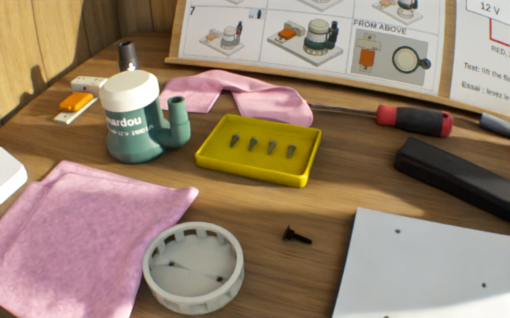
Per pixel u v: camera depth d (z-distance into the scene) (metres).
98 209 0.341
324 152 0.417
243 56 0.572
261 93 0.523
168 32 0.767
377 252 0.291
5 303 0.243
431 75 0.489
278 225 0.335
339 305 0.254
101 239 0.312
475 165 0.356
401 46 0.496
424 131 0.431
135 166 0.406
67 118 0.489
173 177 0.390
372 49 0.510
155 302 0.273
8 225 0.326
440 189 0.362
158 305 0.270
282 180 0.371
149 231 0.300
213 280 0.286
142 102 0.369
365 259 0.286
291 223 0.336
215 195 0.367
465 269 0.266
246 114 0.479
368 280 0.270
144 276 0.292
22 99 0.584
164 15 0.763
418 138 0.435
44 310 0.247
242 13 0.560
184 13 0.590
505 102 0.454
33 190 0.370
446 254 0.282
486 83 0.461
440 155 0.371
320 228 0.330
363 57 0.517
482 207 0.331
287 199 0.360
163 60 0.640
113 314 0.246
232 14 0.565
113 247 0.305
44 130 0.477
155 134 0.402
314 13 0.526
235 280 0.267
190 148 0.429
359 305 0.253
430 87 0.493
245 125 0.455
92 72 0.623
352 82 0.518
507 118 0.448
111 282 0.274
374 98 0.513
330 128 0.454
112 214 0.336
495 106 0.462
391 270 0.275
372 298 0.257
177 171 0.398
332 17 0.519
